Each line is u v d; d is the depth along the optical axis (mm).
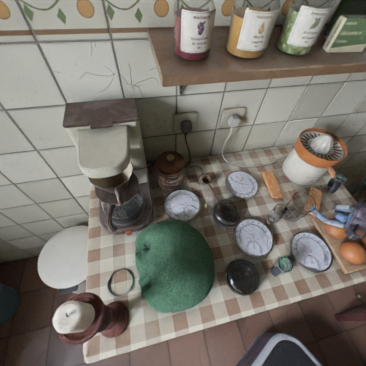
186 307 486
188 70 355
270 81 637
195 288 500
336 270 618
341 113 840
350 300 1253
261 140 864
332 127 904
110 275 575
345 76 688
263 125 791
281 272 552
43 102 527
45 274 866
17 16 387
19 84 481
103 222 623
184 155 827
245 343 1103
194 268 518
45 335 1075
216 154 871
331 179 800
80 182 815
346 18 384
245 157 867
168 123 676
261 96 675
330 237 664
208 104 651
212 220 690
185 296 489
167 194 739
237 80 377
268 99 691
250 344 1102
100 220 626
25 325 1094
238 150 884
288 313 1195
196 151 824
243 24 347
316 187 796
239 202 737
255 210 722
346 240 661
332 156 688
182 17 322
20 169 691
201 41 347
